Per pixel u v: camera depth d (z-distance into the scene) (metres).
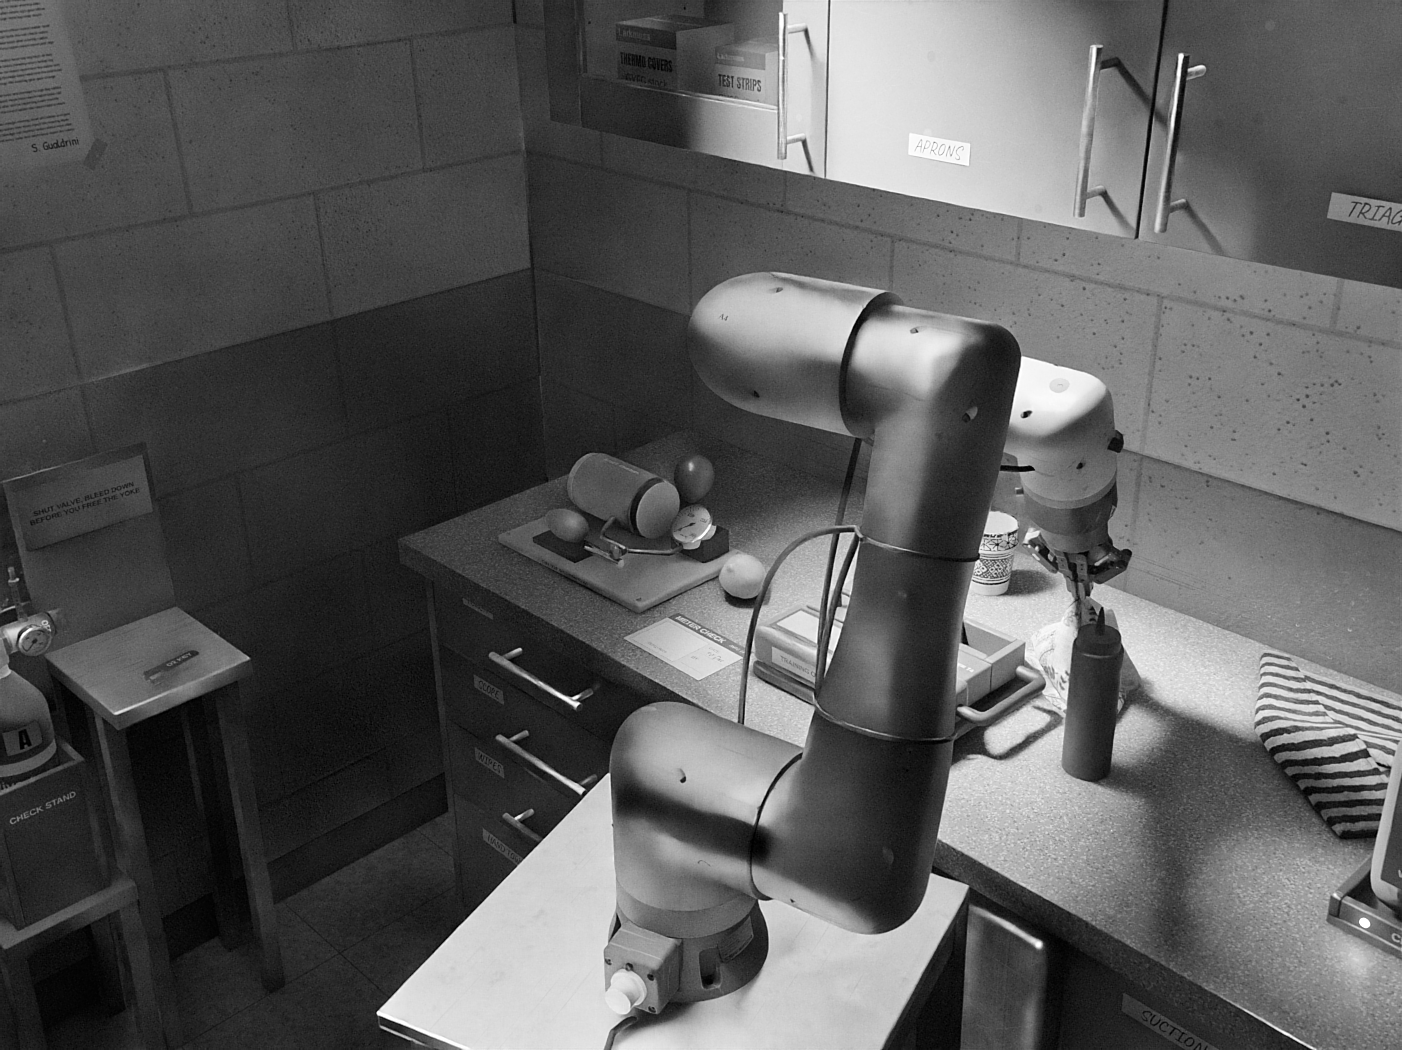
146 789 2.688
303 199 2.559
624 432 2.888
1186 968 1.471
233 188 2.467
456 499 2.980
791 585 2.173
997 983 1.654
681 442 2.656
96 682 2.378
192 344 2.496
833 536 1.456
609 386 2.877
